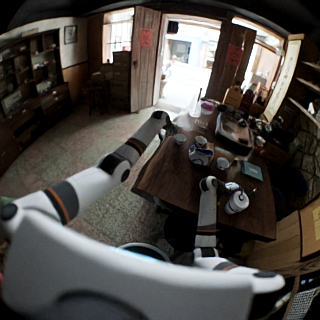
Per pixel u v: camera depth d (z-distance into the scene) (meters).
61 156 1.682
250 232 0.521
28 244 0.070
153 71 2.303
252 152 0.968
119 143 1.984
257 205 0.631
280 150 1.168
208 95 2.275
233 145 0.946
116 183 0.374
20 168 1.388
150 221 1.257
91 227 1.120
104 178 0.331
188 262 0.993
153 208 1.358
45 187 1.300
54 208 0.193
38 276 0.051
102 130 2.175
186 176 0.736
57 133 2.039
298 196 0.824
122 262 0.088
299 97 0.941
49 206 0.182
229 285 0.073
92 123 2.307
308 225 0.440
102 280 0.071
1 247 0.449
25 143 1.655
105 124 2.306
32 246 0.071
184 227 0.755
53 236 0.087
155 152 0.877
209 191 0.510
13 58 0.650
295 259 0.395
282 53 0.975
